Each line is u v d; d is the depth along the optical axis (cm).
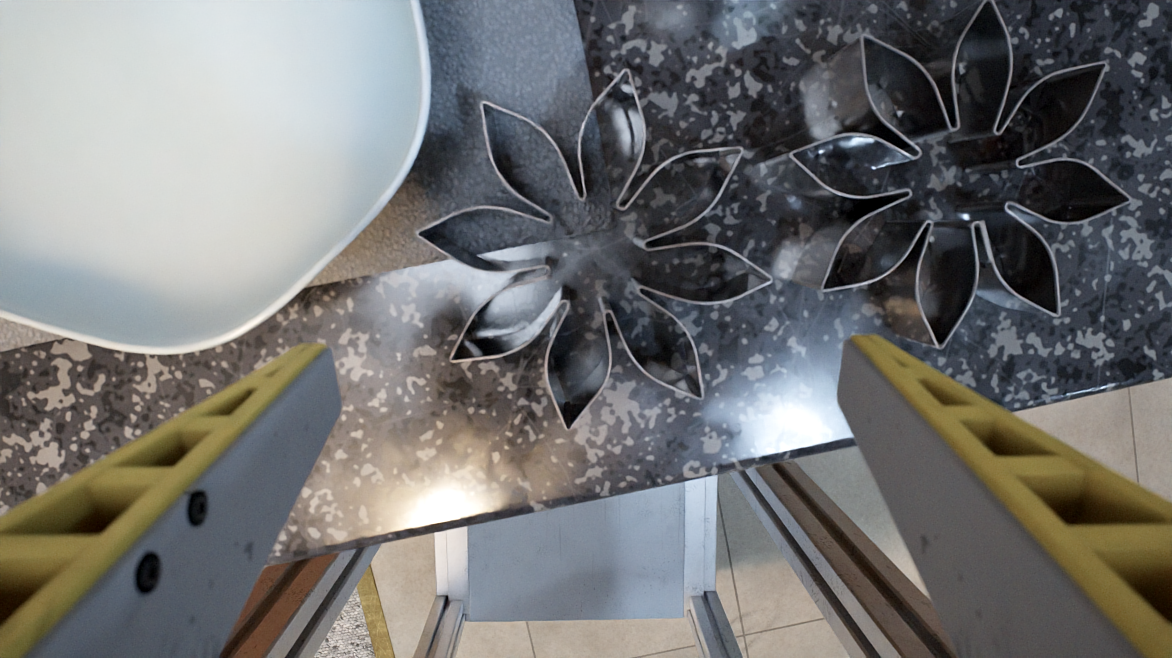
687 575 99.4
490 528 87.4
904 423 8.7
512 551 87.8
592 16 17.0
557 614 88.9
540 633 115.8
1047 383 18.3
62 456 17.9
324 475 18.2
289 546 18.4
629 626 116.0
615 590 88.7
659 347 18.0
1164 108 17.5
